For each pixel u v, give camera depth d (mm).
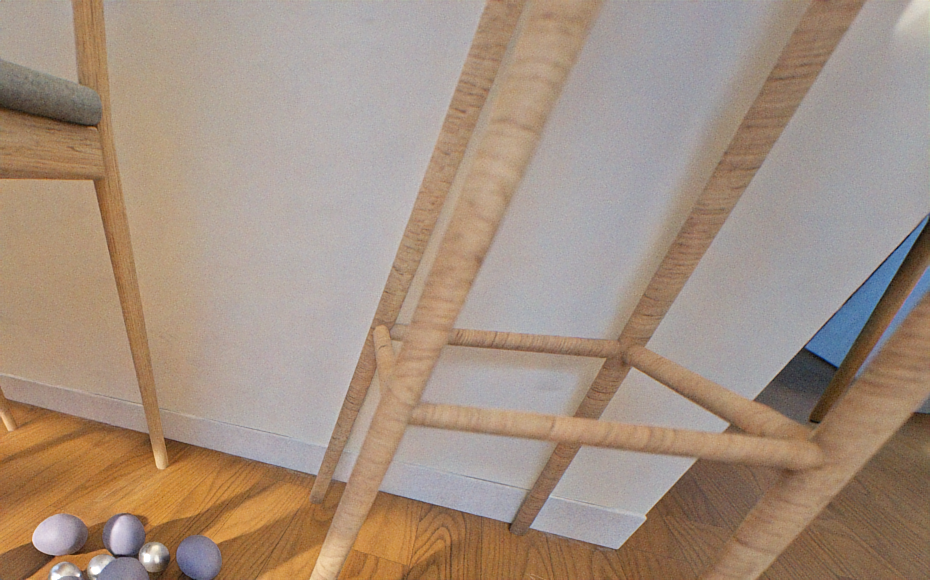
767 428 279
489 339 453
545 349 448
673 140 384
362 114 461
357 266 549
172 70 509
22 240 741
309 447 732
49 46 548
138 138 568
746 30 338
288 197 536
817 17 272
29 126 363
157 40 498
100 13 386
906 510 717
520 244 470
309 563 574
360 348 608
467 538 626
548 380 535
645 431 259
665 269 380
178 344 733
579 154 413
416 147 459
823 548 628
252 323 654
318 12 430
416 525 649
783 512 264
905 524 683
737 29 339
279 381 693
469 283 235
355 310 581
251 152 524
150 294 698
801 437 260
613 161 406
